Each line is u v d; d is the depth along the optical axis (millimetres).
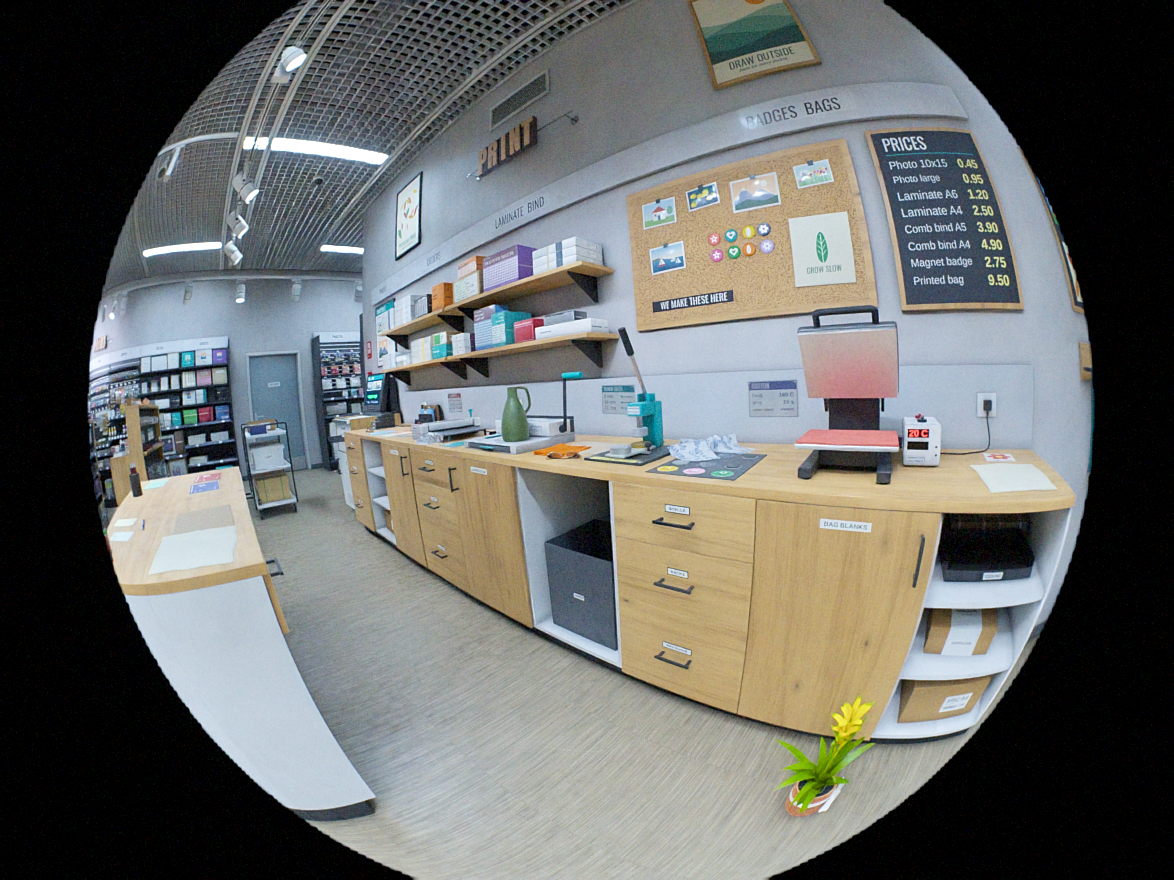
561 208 2168
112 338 2829
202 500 998
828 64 1128
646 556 1247
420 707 1237
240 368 5101
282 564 2404
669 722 1162
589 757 1025
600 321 1946
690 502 1129
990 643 611
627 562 1299
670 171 1723
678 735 1092
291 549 2700
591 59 1905
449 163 2921
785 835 537
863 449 947
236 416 5059
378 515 2999
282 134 2297
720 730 1083
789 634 950
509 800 828
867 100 1058
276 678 586
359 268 6501
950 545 941
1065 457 714
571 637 1599
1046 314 756
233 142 2026
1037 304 785
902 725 734
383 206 3843
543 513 1762
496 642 1720
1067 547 608
